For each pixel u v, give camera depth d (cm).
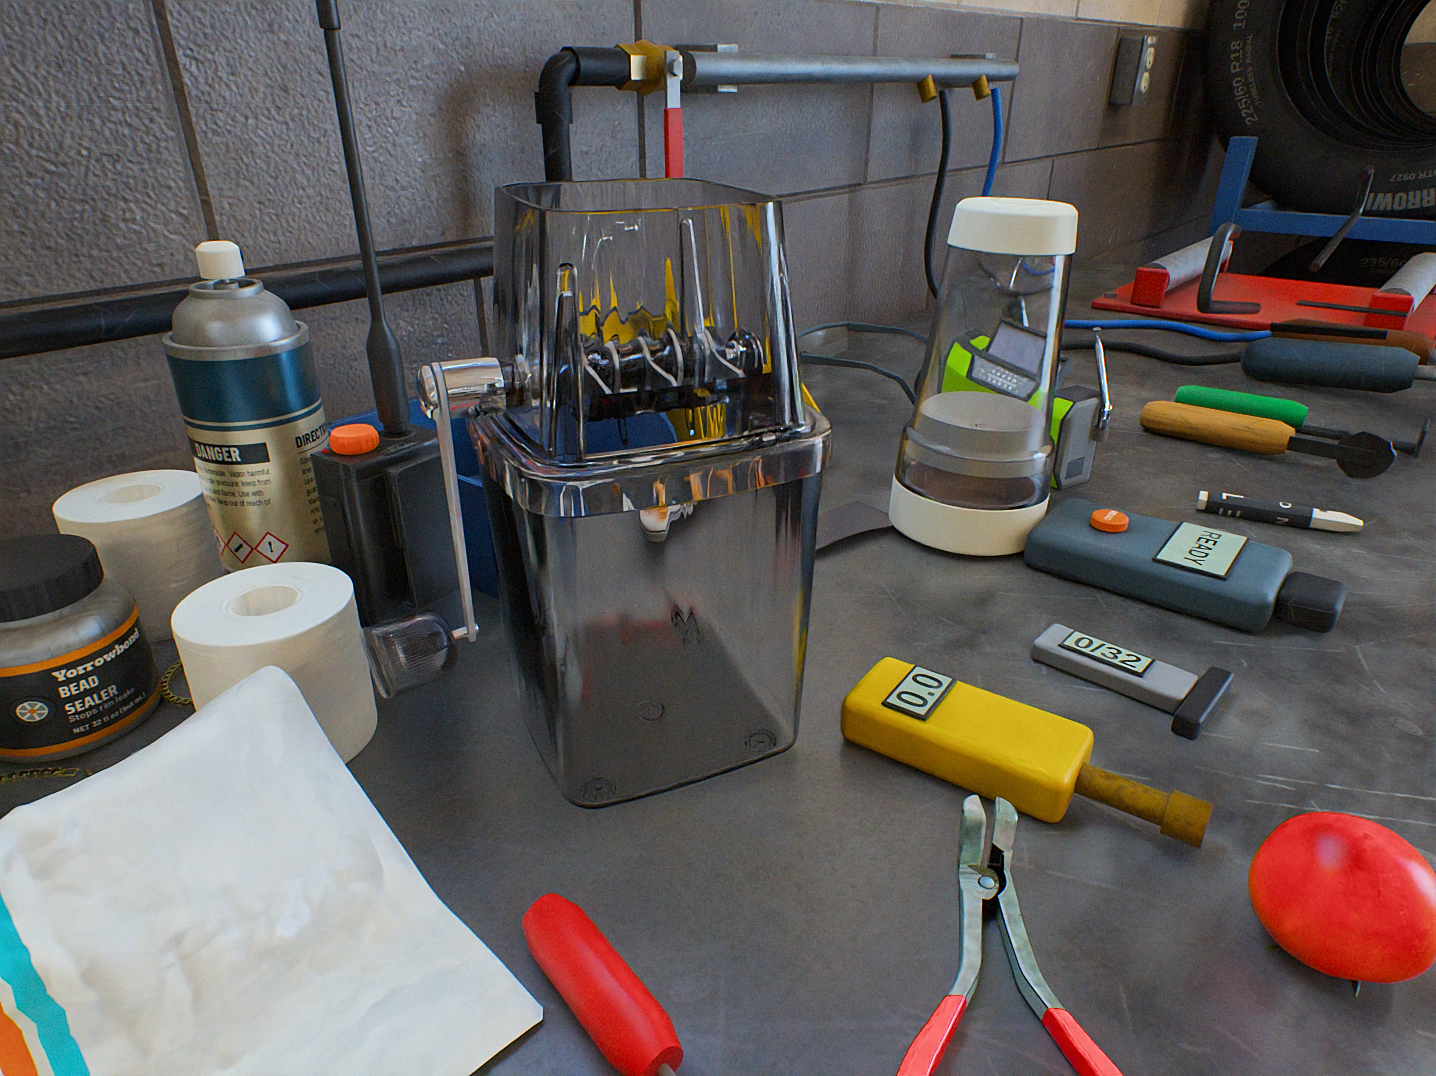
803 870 37.4
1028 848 38.5
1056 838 39.0
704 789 41.6
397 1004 31.0
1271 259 319.7
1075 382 97.3
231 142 59.9
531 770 42.7
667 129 75.9
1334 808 40.8
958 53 125.1
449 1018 30.5
